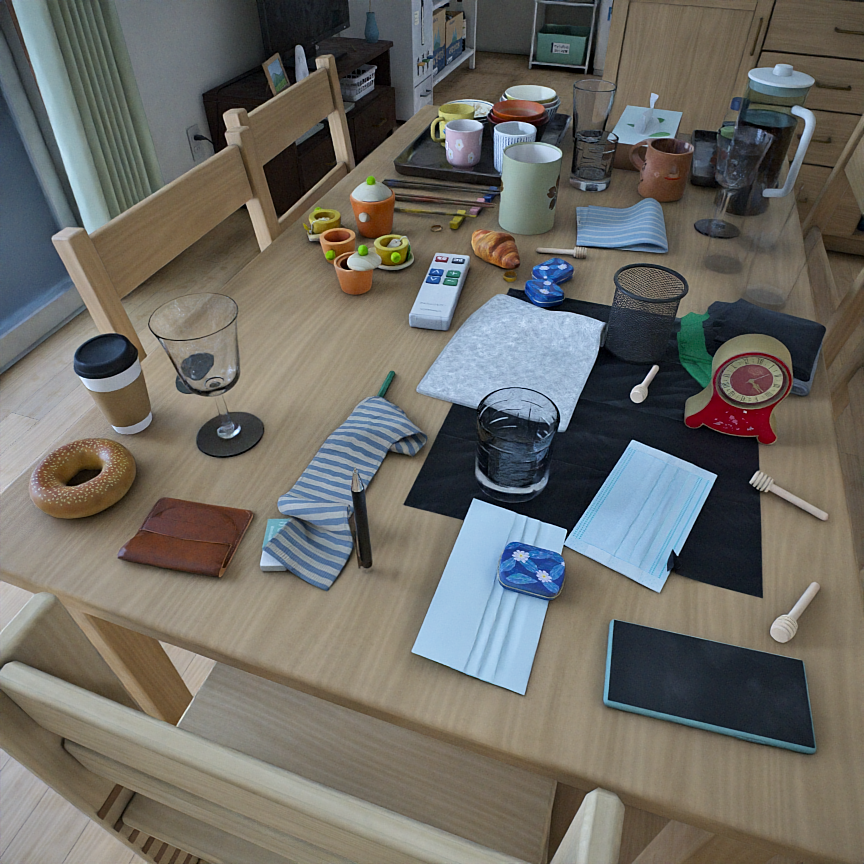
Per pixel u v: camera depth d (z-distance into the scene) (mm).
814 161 2362
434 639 538
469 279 980
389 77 3319
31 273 2076
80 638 517
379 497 665
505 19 4744
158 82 2346
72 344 2138
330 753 665
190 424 746
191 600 576
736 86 2288
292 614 566
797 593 578
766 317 841
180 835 608
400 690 516
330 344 859
